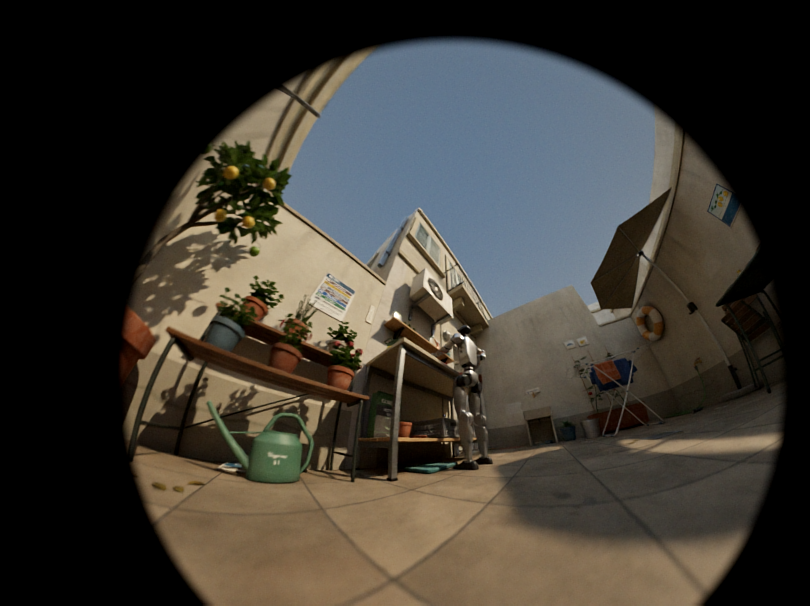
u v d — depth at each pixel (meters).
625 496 0.214
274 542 0.117
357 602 0.077
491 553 0.172
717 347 0.598
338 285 1.151
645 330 1.746
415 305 1.998
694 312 0.806
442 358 2.237
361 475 0.743
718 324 0.534
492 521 0.273
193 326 0.285
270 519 0.167
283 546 0.118
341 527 0.223
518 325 3.603
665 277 1.013
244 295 0.529
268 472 0.349
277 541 0.122
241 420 0.468
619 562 0.083
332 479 0.582
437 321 2.334
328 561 0.125
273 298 0.638
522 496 0.389
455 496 0.454
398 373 0.900
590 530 0.163
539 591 0.089
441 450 1.793
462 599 0.095
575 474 0.479
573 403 2.440
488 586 0.110
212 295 0.362
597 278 1.599
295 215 0.787
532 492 0.405
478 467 0.923
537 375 2.988
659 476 0.216
